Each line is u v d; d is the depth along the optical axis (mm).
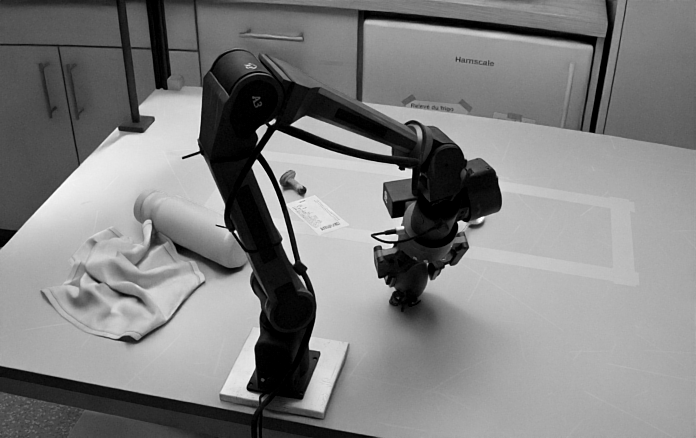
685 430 1082
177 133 1707
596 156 1643
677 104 1798
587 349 1203
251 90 835
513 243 1404
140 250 1320
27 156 2330
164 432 1745
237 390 1121
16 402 2145
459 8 1765
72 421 2095
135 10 1961
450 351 1199
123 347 1206
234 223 967
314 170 1584
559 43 1768
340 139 1680
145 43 2016
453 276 1332
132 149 1658
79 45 2071
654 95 1800
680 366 1176
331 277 1329
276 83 841
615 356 1192
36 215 1478
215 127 862
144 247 1326
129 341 1216
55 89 2161
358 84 1985
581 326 1242
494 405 1119
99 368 1173
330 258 1368
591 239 1416
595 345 1210
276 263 1003
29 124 2255
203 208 1347
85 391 1166
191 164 1606
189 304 1280
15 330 1236
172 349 1203
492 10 1749
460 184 1038
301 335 1090
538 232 1430
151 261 1335
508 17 1751
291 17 1890
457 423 1094
